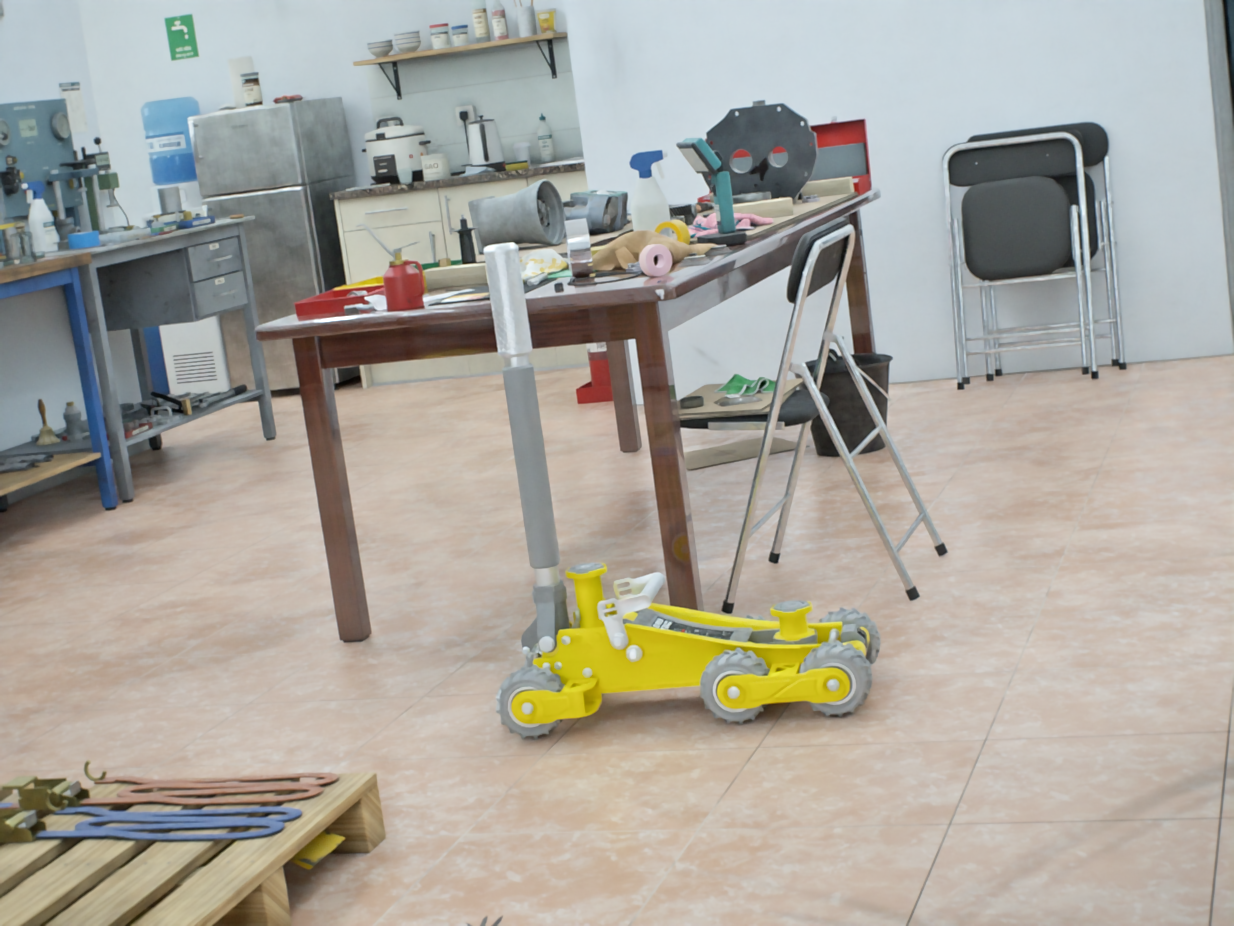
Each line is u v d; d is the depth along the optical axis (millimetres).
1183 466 5677
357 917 3262
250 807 3484
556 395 8586
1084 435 6285
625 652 4053
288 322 4803
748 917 3060
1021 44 7357
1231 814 3200
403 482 7046
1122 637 4190
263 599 5569
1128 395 6848
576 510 6188
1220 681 3836
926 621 4499
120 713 4630
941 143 7504
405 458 7529
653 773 3753
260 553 6181
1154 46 7231
